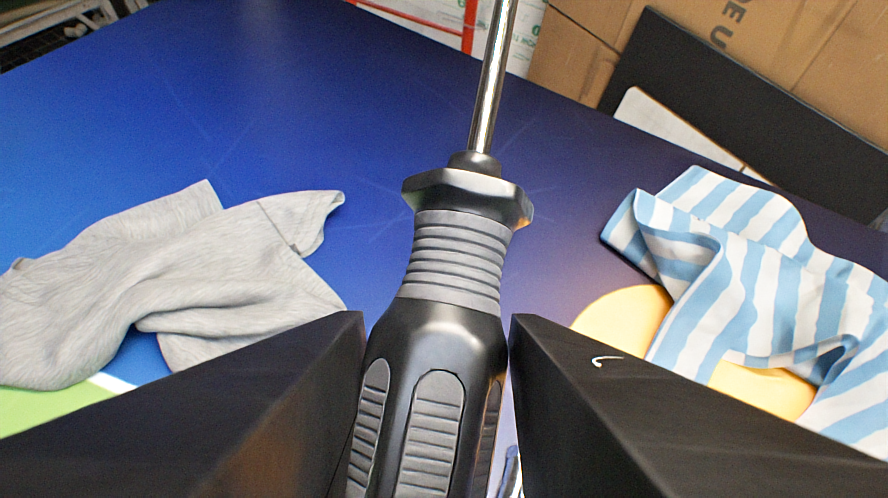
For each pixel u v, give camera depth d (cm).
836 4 85.7
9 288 39.6
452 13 160.9
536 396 8.8
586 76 131.6
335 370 8.7
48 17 134.5
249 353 7.7
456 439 10.3
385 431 10.2
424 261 11.6
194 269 42.4
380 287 44.8
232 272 43.3
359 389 11.4
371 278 45.3
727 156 105.7
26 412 36.7
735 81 100.9
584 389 6.3
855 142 89.3
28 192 48.1
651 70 113.4
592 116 60.7
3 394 37.3
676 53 108.0
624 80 119.3
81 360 36.4
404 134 56.5
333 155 53.8
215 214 44.6
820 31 88.8
